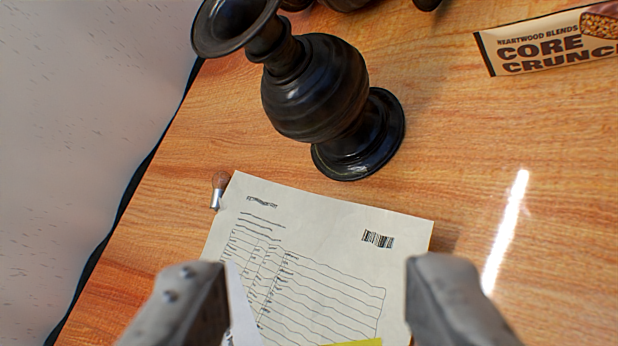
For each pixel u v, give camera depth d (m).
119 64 0.582
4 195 0.517
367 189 0.418
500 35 0.342
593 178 0.318
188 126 0.622
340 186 0.437
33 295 0.563
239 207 0.494
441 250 0.357
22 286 0.553
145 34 0.616
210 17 0.334
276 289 0.427
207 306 0.081
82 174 0.593
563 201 0.323
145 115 0.624
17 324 0.563
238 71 0.611
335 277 0.393
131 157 0.635
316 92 0.348
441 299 0.075
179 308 0.076
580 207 0.315
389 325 0.348
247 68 0.603
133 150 0.631
